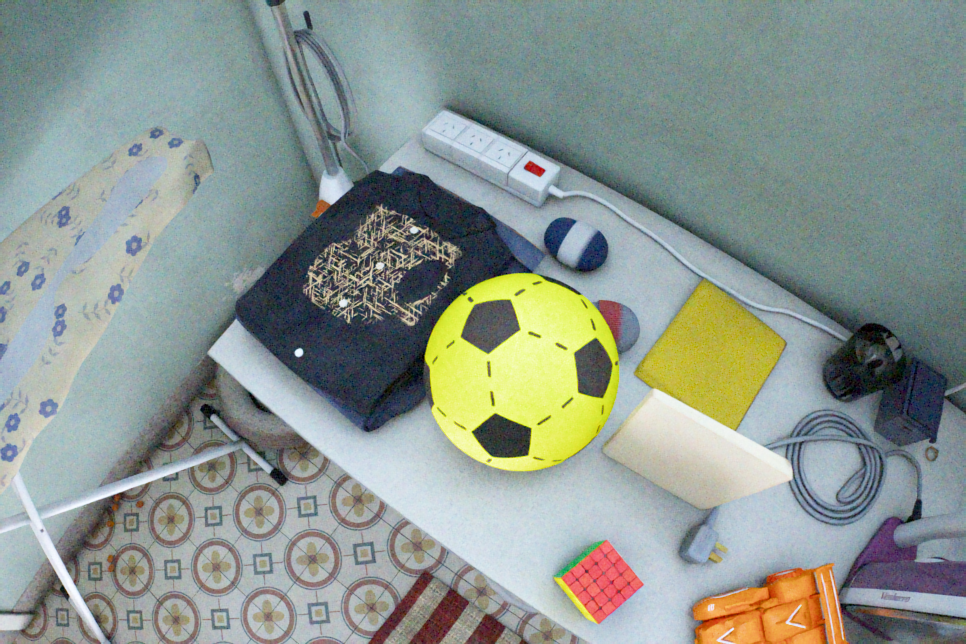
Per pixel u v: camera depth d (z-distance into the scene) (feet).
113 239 2.161
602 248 2.225
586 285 2.304
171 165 2.348
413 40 2.560
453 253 2.171
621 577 1.597
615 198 2.512
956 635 1.082
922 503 1.800
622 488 1.922
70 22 2.154
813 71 1.467
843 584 1.694
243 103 3.595
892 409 1.874
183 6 2.710
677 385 2.076
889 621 1.344
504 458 1.579
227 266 4.402
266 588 4.088
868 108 1.422
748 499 1.876
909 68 1.223
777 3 1.371
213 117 3.429
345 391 1.892
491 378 1.484
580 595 1.578
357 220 2.260
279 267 2.139
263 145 4.016
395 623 3.948
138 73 2.718
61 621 3.833
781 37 1.453
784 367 2.109
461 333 1.567
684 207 2.363
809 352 2.135
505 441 1.523
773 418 2.013
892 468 1.881
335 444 2.022
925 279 1.715
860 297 2.028
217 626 3.924
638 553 1.812
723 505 1.872
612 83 2.066
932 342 1.891
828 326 2.187
